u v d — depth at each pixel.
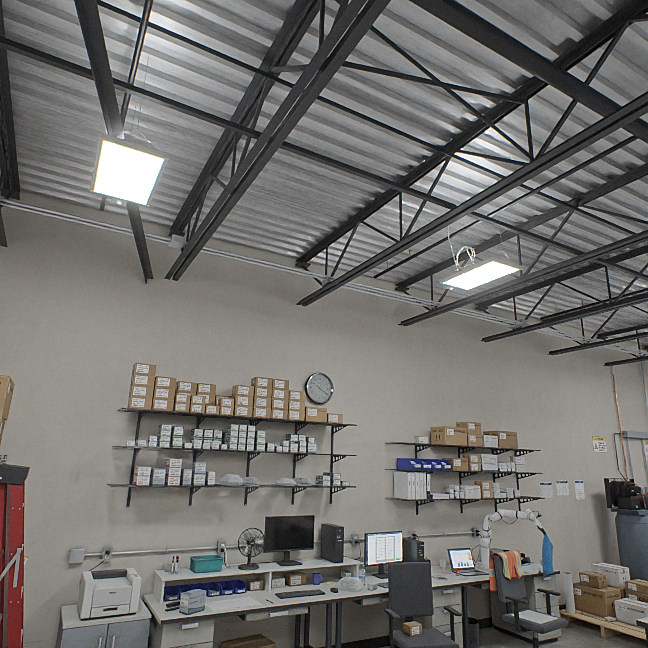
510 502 6.550
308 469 5.196
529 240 5.039
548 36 2.684
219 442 4.632
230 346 5.067
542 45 2.698
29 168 4.067
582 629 5.918
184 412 4.369
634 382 8.698
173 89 3.151
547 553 5.493
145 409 4.211
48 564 3.896
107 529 4.153
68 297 4.403
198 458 4.656
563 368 7.769
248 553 4.405
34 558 3.860
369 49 2.803
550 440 7.230
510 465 6.273
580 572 6.333
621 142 3.180
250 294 5.314
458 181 4.010
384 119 3.314
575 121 3.295
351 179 4.027
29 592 3.797
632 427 8.357
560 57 2.765
